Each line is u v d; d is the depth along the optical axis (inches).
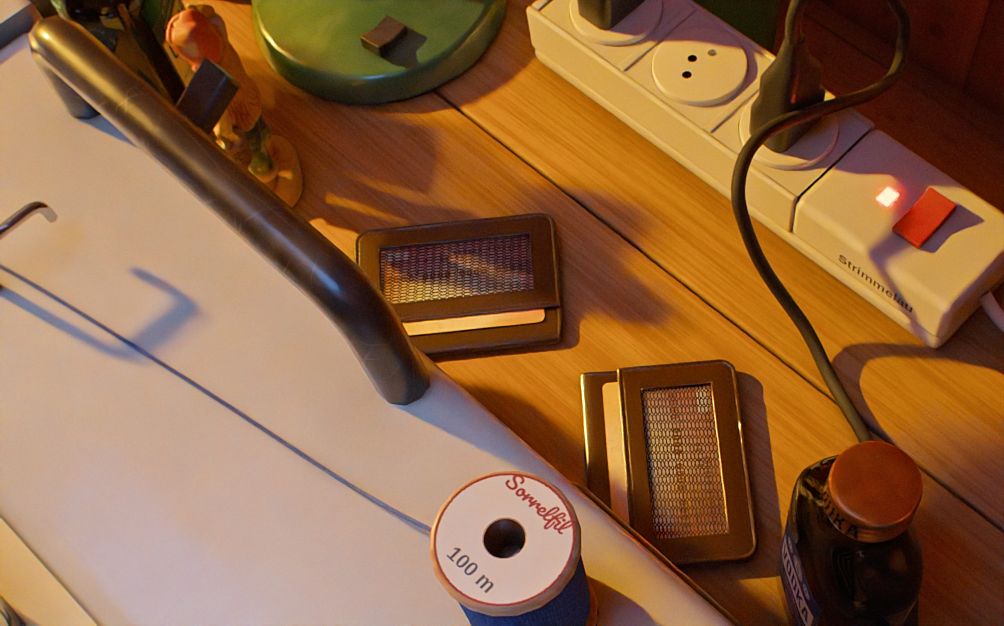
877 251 21.83
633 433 21.95
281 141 24.97
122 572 9.95
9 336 10.92
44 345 10.86
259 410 10.51
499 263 23.62
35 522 10.21
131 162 11.67
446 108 25.53
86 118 11.89
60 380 10.71
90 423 10.52
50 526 10.15
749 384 22.60
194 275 11.11
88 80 10.42
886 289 22.20
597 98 25.02
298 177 24.65
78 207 11.47
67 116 11.93
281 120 25.57
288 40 25.45
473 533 8.04
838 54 63.45
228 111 22.23
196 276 11.10
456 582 7.90
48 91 12.07
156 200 11.47
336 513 10.09
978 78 60.54
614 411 22.21
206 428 10.46
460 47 25.39
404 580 9.83
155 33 22.86
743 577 21.07
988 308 22.24
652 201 24.36
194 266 11.15
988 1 56.46
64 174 11.64
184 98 15.80
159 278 11.11
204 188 9.94
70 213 11.45
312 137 25.35
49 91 12.07
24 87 12.10
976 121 61.36
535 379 22.81
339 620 9.71
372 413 10.46
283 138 25.05
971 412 22.19
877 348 22.80
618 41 23.97
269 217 9.71
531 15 24.54
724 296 23.40
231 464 10.31
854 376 22.58
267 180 23.90
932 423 22.13
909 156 22.65
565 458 22.13
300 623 9.71
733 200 21.16
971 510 21.42
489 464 10.22
